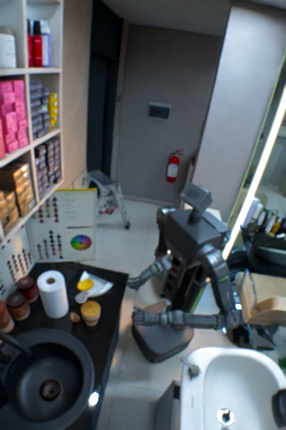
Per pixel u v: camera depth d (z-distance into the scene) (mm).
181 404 815
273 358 1869
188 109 3026
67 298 1222
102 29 1856
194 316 1012
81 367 937
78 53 1472
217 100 1595
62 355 1064
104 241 2995
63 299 1074
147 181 3719
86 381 876
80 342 1020
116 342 1764
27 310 1061
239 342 1978
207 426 878
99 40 1860
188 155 3386
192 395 842
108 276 1395
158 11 1824
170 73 2803
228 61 1436
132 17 2173
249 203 1974
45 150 903
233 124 1670
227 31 1332
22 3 526
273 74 1425
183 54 2650
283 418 768
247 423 881
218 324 1024
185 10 1673
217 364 1033
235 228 2137
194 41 2545
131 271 2628
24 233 1220
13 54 570
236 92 1540
